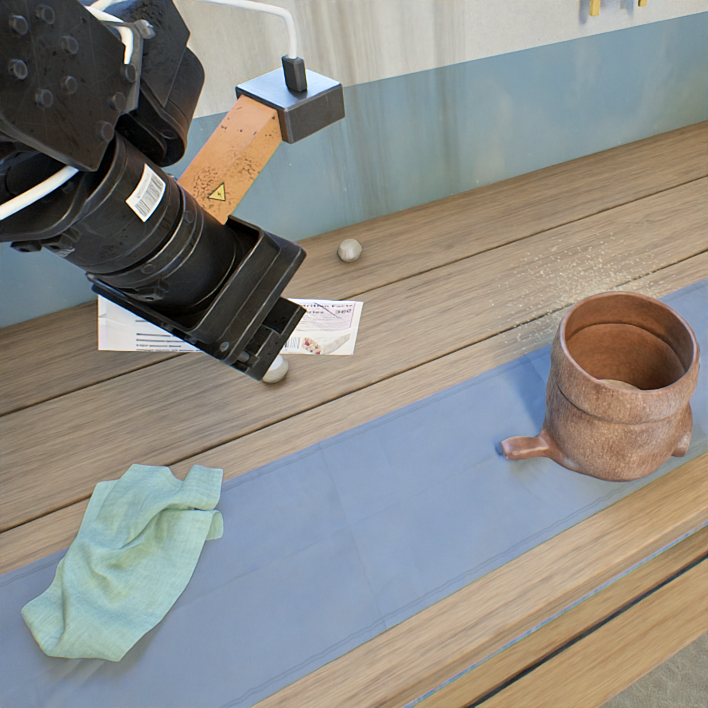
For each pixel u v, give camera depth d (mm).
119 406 720
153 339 393
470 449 683
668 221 1002
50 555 591
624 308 688
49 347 785
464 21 898
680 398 589
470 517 626
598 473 642
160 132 312
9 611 554
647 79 1130
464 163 1033
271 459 672
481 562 593
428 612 560
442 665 530
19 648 532
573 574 586
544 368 770
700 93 1218
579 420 612
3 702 503
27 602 560
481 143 1028
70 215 258
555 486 652
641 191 1064
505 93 998
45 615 544
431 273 900
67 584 548
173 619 551
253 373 347
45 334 801
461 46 917
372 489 646
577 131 1116
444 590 573
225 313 333
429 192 1030
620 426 594
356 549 598
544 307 852
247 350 348
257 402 727
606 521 626
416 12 857
